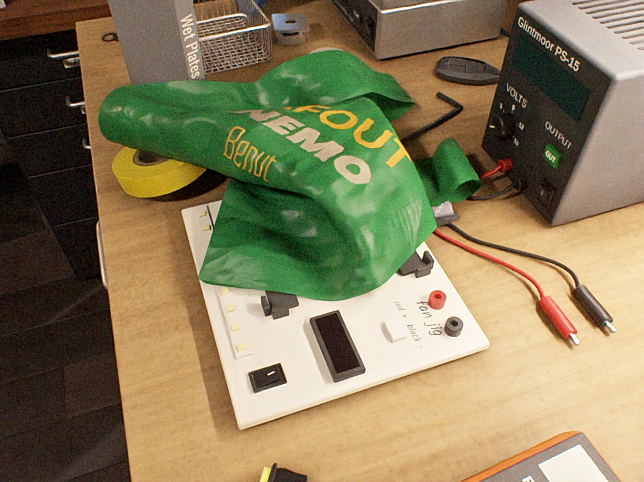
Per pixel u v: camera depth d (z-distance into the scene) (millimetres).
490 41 679
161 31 490
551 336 396
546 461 303
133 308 413
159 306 415
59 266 1563
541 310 411
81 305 1473
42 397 1297
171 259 446
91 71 635
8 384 1320
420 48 646
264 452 341
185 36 476
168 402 363
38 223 1676
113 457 1203
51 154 1214
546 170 447
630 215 478
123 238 461
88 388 1312
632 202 475
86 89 611
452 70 615
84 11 993
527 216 477
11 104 1109
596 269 437
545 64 417
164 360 384
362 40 665
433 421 354
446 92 605
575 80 392
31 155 1200
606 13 418
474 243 456
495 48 668
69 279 1532
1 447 1218
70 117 1170
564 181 430
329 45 674
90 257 1457
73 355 1372
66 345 1391
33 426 1250
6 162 1853
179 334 398
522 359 384
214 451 341
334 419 355
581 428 351
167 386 371
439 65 621
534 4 428
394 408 360
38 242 1625
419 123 567
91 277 1536
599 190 445
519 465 302
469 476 331
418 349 376
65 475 1177
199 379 374
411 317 393
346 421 354
